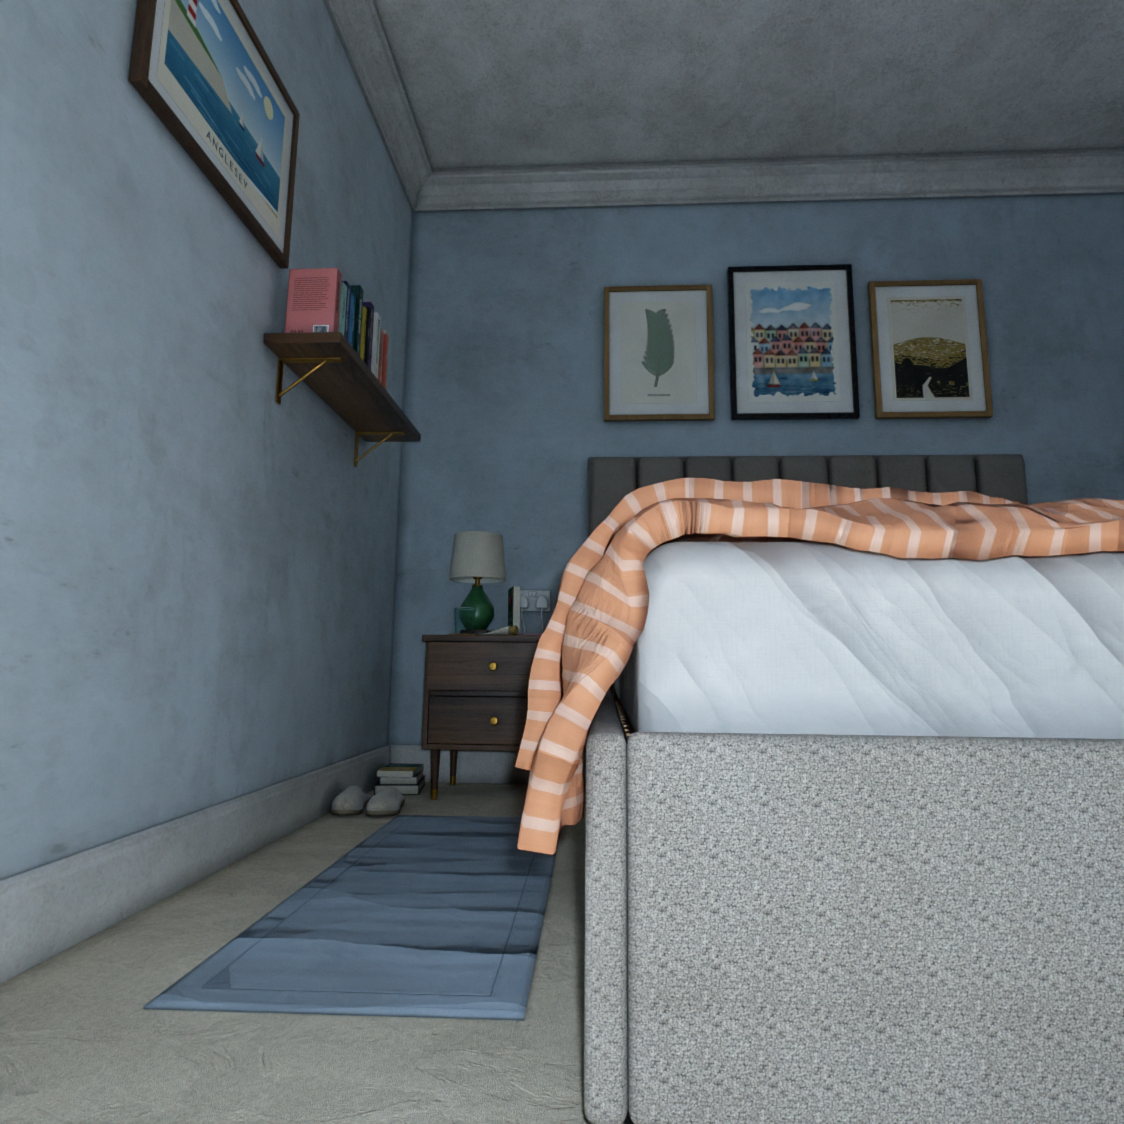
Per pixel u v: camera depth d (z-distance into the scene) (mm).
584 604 740
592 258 3151
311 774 2094
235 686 1685
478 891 1430
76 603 1177
